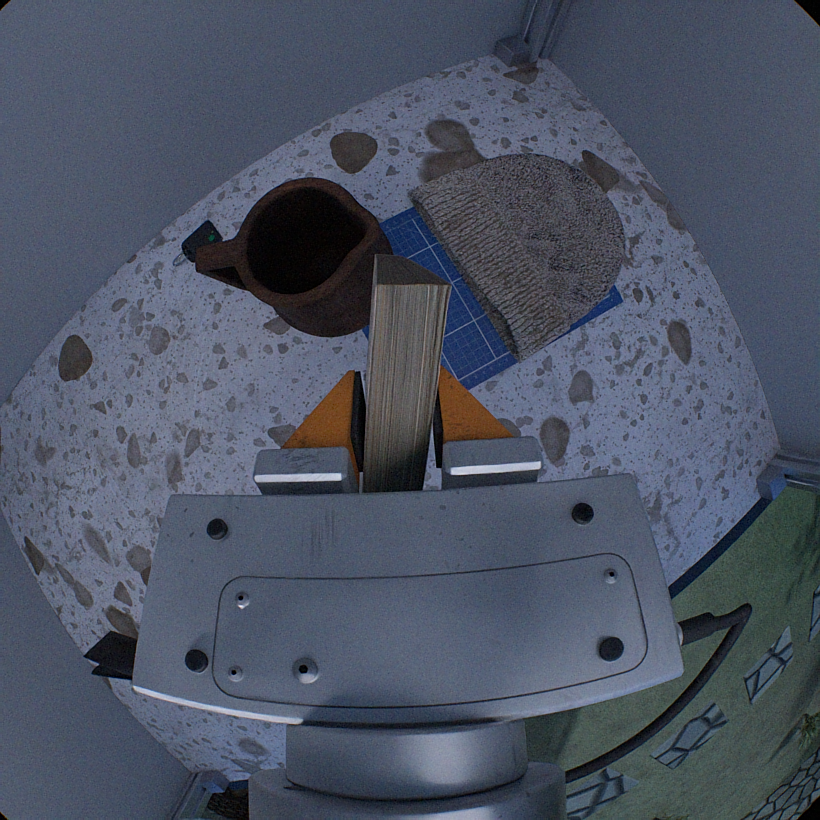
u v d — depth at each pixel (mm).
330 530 105
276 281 395
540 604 89
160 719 503
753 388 469
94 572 492
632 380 472
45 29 102
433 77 458
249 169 467
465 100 459
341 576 97
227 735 501
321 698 77
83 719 396
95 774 324
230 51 264
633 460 476
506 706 73
